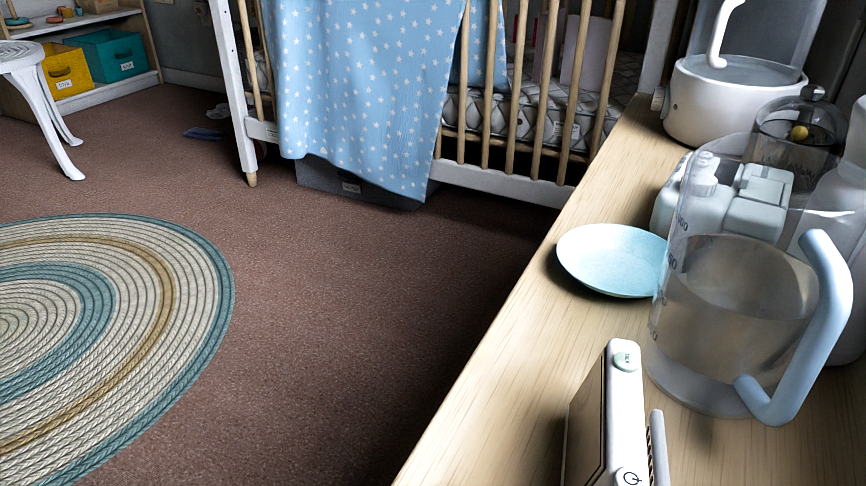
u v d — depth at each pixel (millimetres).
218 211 1944
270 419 1200
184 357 1345
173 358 1342
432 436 378
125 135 2509
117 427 1172
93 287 1571
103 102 2874
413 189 1751
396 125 1659
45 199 2008
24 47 2061
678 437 379
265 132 1928
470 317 1485
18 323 1442
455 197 2042
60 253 1711
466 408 398
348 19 1553
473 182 1645
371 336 1421
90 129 2567
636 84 1606
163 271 1637
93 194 2042
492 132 1579
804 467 360
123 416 1196
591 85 1545
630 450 274
